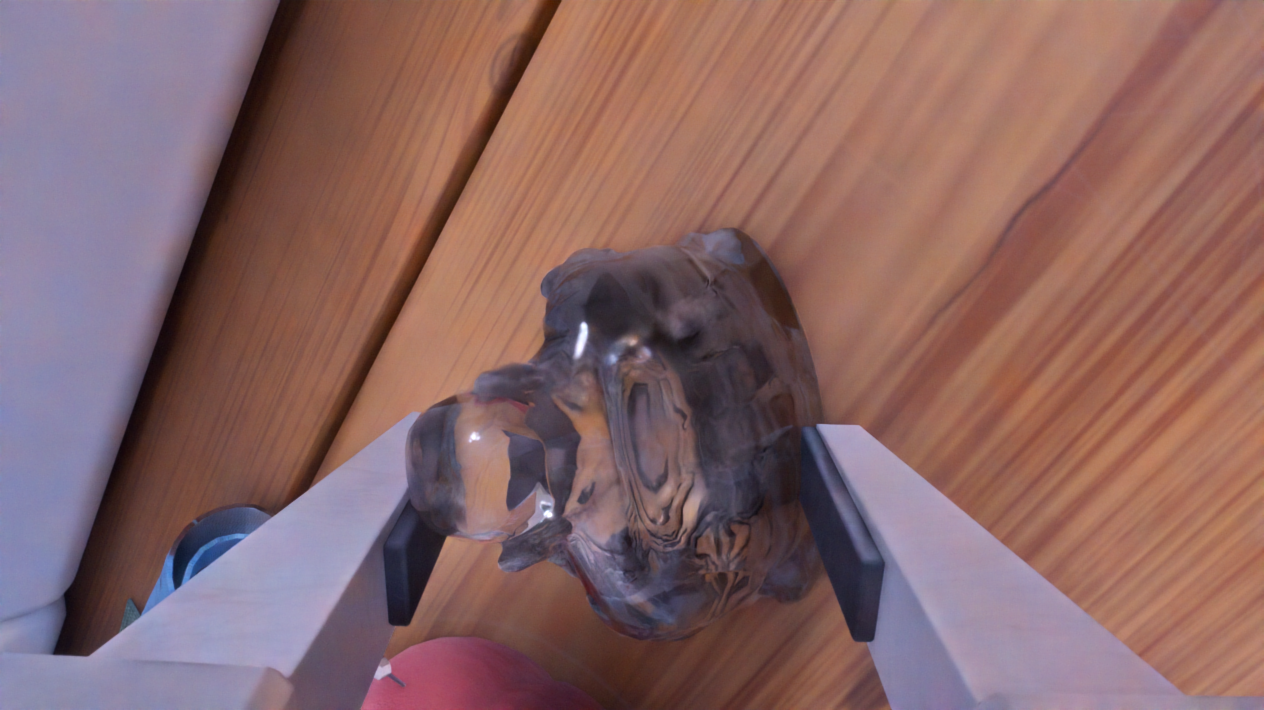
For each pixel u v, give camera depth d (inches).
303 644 2.34
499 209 5.53
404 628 6.53
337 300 6.53
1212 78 3.37
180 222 6.57
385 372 6.32
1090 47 3.60
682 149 4.74
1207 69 3.37
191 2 5.40
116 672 2.08
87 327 6.61
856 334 4.32
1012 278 3.88
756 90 4.46
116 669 2.09
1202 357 3.50
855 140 4.20
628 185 4.97
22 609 8.43
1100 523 3.78
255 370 7.24
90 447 7.52
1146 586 3.71
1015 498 3.98
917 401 4.18
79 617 9.80
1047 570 3.93
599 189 5.08
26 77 5.02
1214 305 3.46
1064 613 2.58
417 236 6.02
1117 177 3.60
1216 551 3.54
